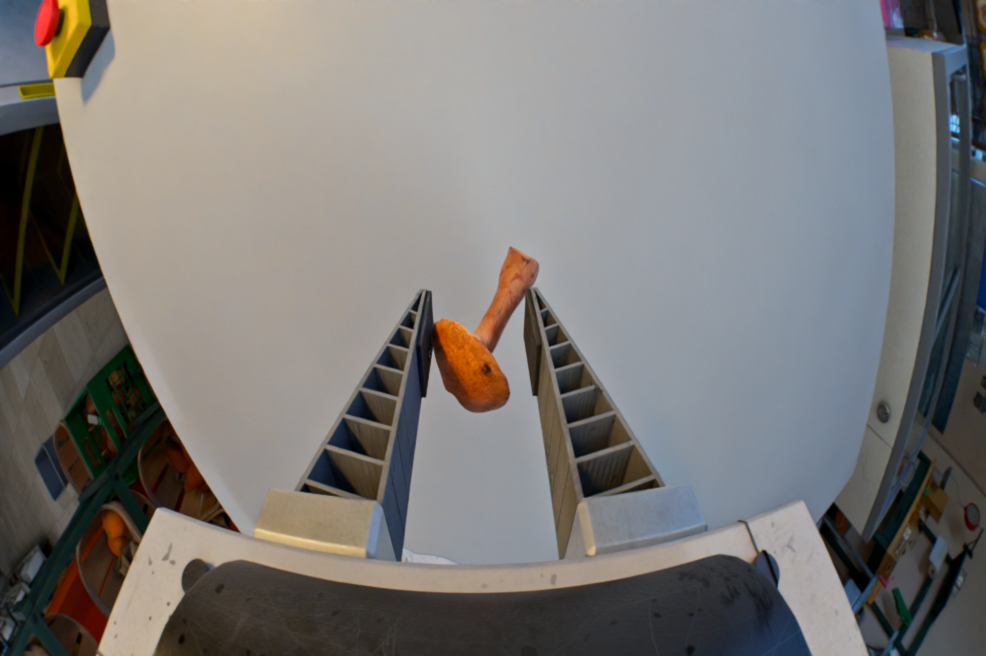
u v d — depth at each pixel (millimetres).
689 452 427
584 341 351
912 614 809
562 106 281
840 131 309
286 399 330
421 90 265
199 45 216
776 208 334
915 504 1031
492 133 282
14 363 813
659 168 306
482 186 295
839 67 277
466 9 248
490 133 282
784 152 312
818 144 313
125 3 175
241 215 272
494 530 416
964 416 905
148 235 257
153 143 232
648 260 334
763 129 302
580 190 305
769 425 448
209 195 260
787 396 438
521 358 348
